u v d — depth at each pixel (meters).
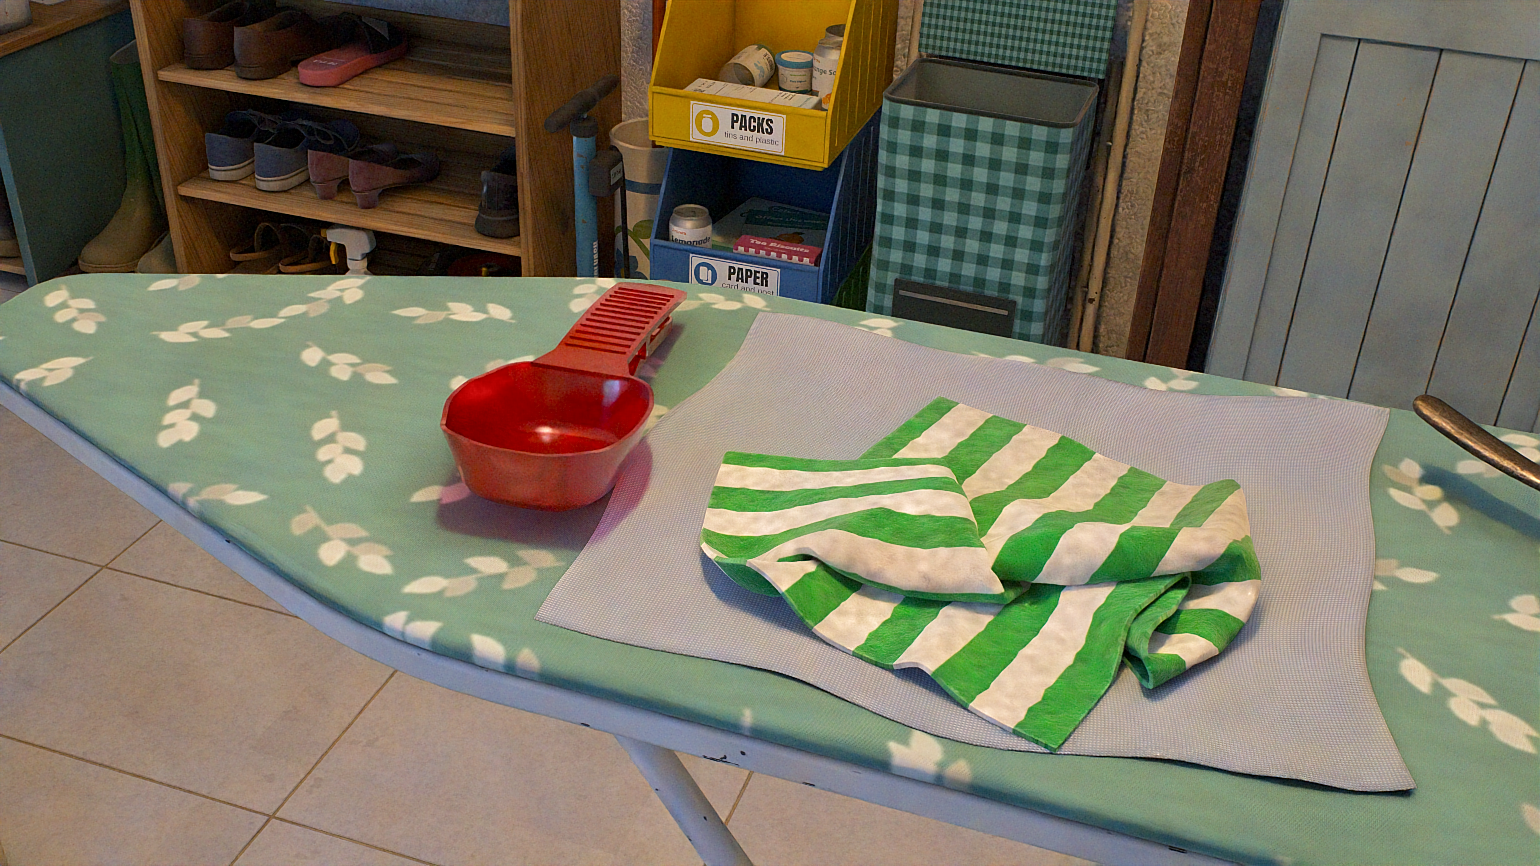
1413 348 1.975
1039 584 0.708
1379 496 0.794
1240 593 0.683
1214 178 2.001
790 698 0.642
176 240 2.716
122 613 2.091
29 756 1.850
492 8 2.735
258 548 0.723
